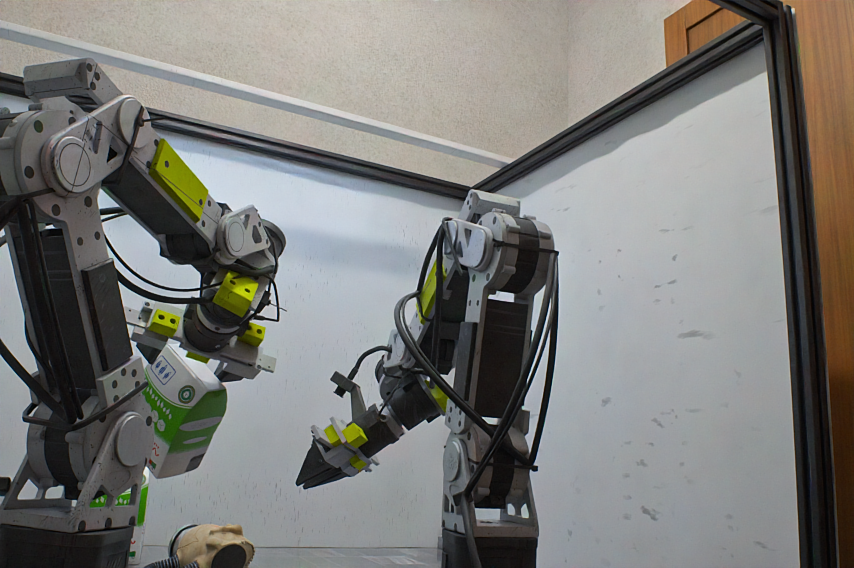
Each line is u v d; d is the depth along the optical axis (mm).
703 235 1060
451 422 748
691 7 1674
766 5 939
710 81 1095
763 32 971
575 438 1256
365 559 1288
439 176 1845
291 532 1395
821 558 777
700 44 1640
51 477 551
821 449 819
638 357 1145
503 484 706
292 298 1488
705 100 1099
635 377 1143
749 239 985
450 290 856
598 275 1273
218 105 1601
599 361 1233
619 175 1263
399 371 1002
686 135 1127
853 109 1262
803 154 908
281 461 1412
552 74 2107
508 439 723
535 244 725
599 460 1192
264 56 1678
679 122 1146
